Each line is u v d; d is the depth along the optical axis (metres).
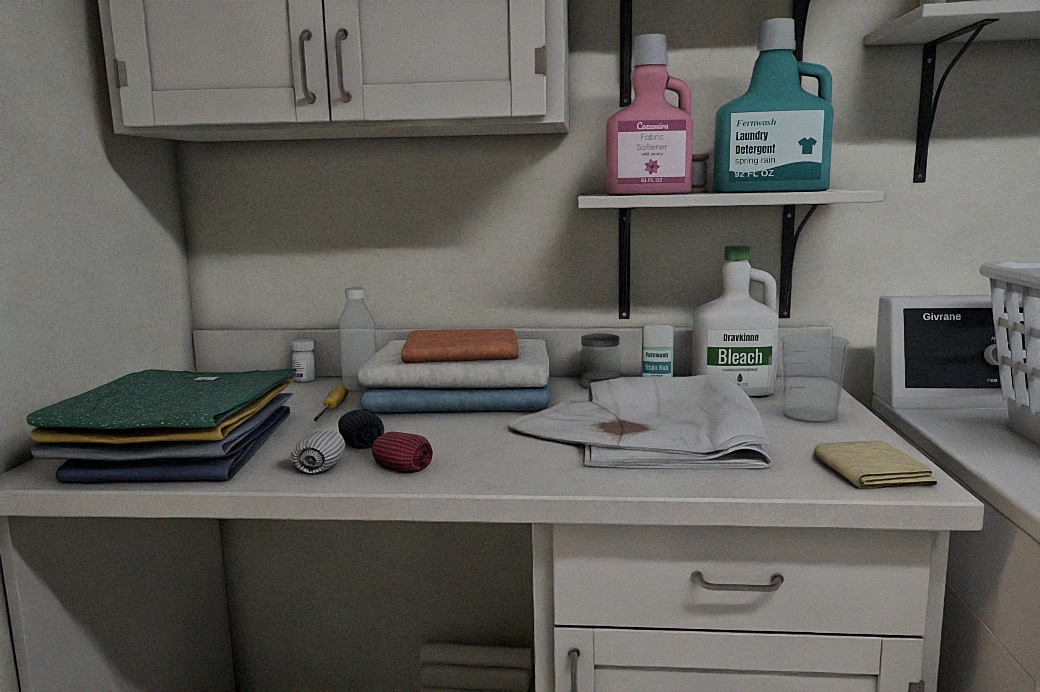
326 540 1.836
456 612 1.844
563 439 1.257
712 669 1.133
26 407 1.244
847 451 1.127
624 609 1.119
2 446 1.194
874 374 1.520
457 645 1.719
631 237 1.644
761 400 1.481
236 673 1.924
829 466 1.139
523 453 1.219
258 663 1.914
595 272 1.665
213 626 1.798
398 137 1.645
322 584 1.859
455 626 1.851
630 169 1.420
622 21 1.562
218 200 1.702
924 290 1.616
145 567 1.525
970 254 1.595
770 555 1.085
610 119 1.424
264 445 1.283
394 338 1.708
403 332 1.704
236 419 1.173
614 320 1.681
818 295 1.635
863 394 1.667
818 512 1.022
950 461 1.202
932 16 1.264
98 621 1.382
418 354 1.442
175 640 1.635
